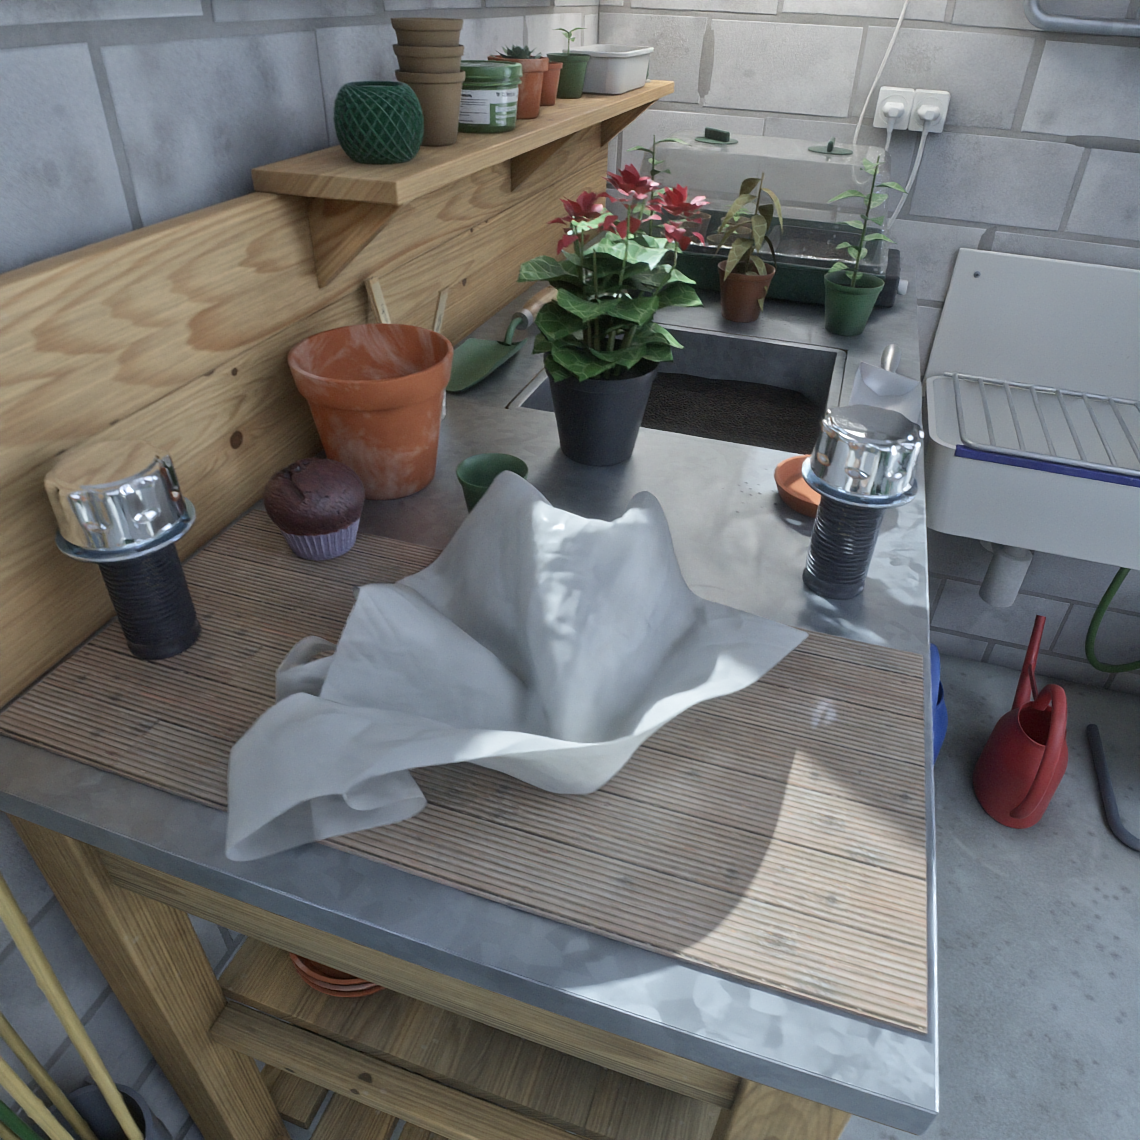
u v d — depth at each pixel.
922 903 0.424
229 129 0.661
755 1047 0.367
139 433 0.585
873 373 0.946
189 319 0.609
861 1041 0.369
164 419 0.606
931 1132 1.093
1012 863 1.446
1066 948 1.315
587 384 0.736
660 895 0.425
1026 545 1.373
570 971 0.394
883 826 0.463
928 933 0.414
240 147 0.677
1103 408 1.483
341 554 0.659
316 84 0.751
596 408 0.755
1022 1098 1.129
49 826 0.473
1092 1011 1.231
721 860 0.443
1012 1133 1.092
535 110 0.942
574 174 1.346
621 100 1.133
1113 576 1.674
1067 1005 1.238
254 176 0.667
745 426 1.040
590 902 0.420
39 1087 0.670
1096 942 1.324
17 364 0.483
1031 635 1.656
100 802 0.465
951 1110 1.116
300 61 0.724
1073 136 1.298
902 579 0.664
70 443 0.531
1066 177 1.331
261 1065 1.034
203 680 0.543
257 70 0.676
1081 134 1.293
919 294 1.503
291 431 0.759
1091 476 1.254
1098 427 1.357
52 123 0.513
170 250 0.577
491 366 0.983
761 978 0.390
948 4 1.258
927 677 0.570
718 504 0.752
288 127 0.728
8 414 0.484
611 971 0.394
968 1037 1.198
